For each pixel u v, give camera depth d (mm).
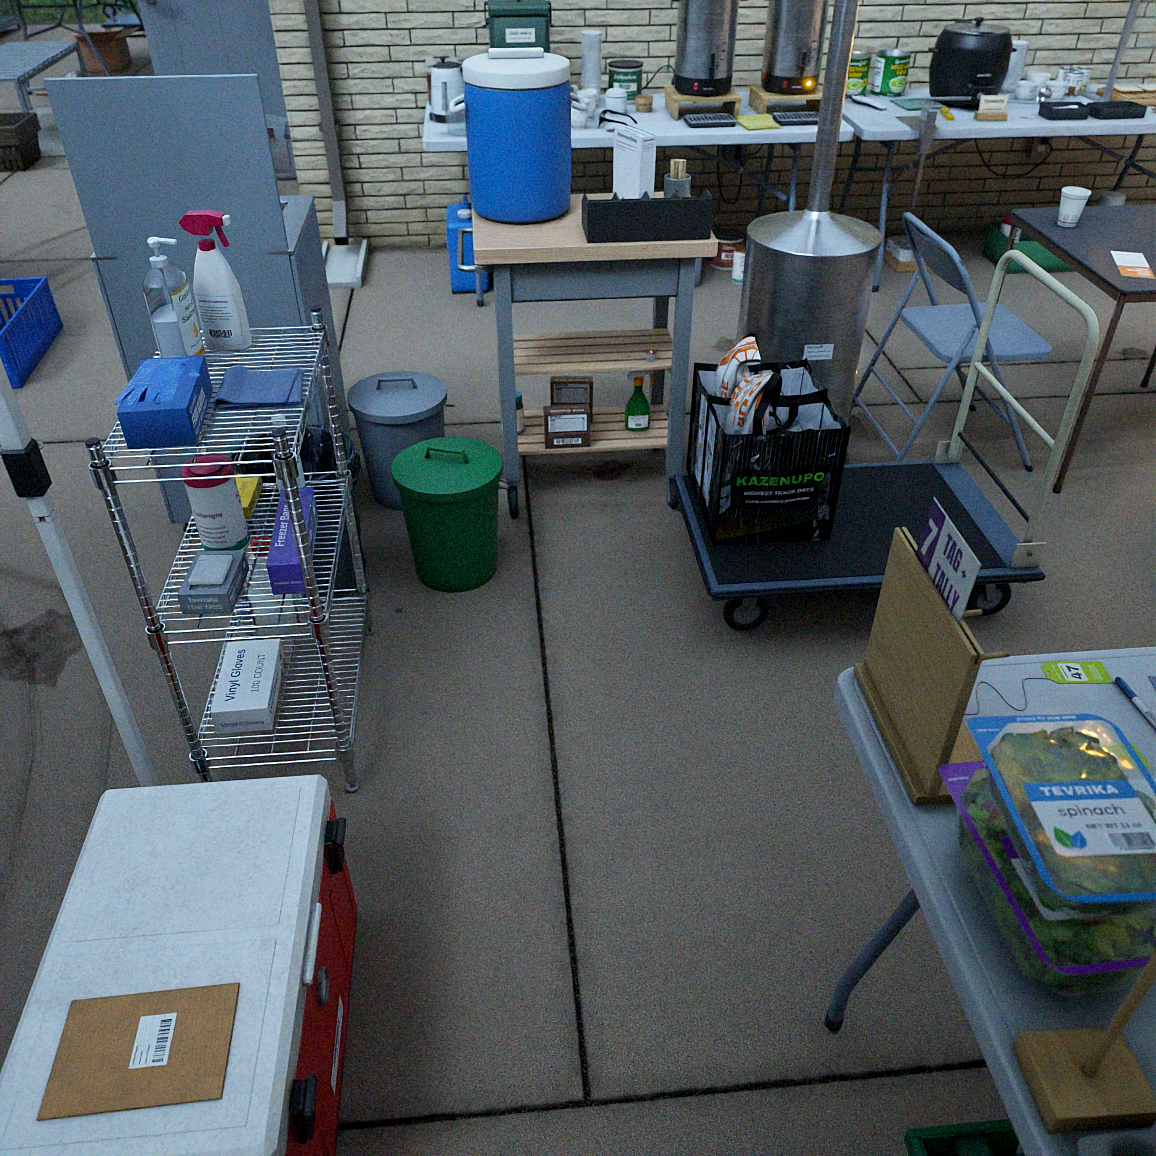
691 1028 1883
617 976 1967
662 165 5097
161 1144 1304
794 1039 1867
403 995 1935
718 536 2746
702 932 2044
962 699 1247
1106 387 3973
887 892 2120
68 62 9052
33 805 2304
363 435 3137
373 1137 1728
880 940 1715
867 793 2333
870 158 5176
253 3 5594
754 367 2896
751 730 2493
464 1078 1809
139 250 2596
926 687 1338
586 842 2222
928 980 1961
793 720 2520
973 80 4436
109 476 1775
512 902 2100
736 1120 1751
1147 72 5049
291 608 2491
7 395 1458
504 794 2330
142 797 1761
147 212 2541
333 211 4947
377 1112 1762
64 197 5908
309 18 4472
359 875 2153
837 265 2909
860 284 2985
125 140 2436
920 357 4190
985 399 3521
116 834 1696
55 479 3424
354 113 4813
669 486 3241
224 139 2455
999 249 4983
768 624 2817
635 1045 1857
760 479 2646
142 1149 1299
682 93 4398
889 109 4544
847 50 2718
